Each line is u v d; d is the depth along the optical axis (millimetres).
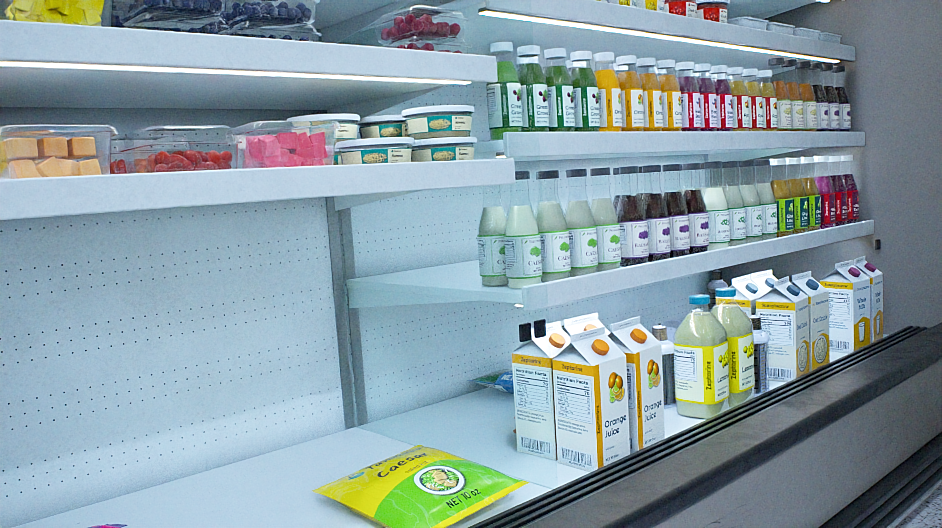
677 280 2611
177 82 1166
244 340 1591
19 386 1317
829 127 2245
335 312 1731
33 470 1335
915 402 1893
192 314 1517
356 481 1290
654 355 1498
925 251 2241
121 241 1423
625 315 2429
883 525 1706
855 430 1654
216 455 1559
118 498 1422
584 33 1686
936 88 2168
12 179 820
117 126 1410
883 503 1721
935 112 2177
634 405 1462
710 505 1273
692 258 1680
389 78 1220
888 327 2342
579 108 1516
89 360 1392
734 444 1340
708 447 1335
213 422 1552
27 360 1324
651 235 1651
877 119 2294
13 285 1306
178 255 1494
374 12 1536
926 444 1966
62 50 871
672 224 1697
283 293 1646
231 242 1565
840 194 2240
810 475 1516
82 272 1380
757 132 1892
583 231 1484
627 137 1551
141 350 1453
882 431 1757
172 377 1494
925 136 2204
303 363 1684
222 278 1555
